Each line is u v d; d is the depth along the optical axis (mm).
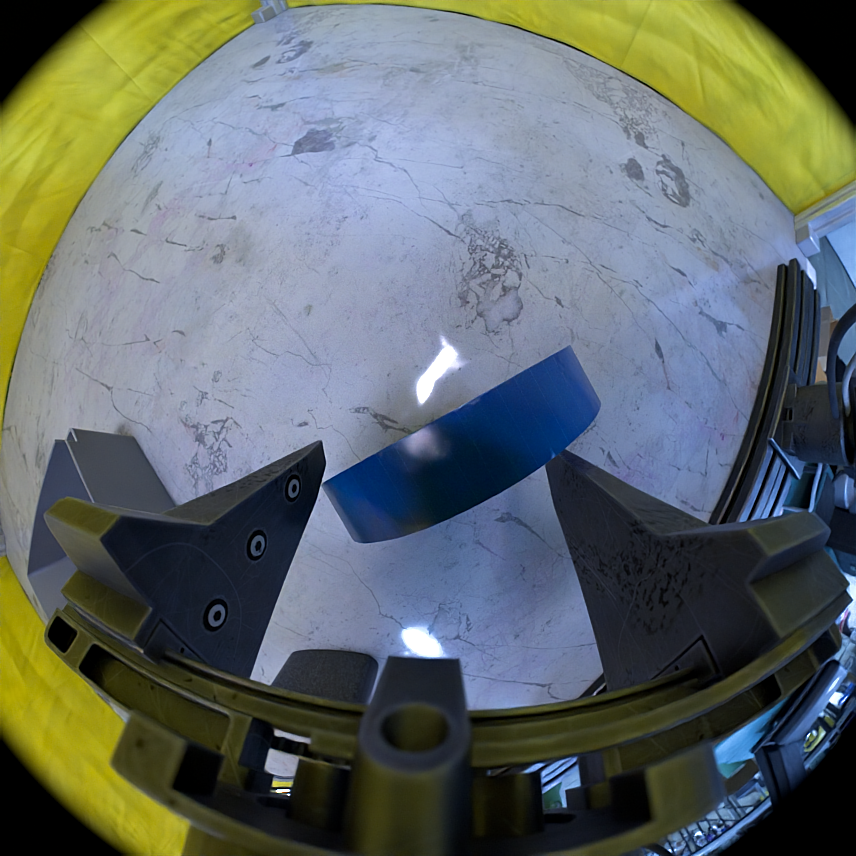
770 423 155
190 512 59
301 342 201
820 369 548
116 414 211
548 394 82
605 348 190
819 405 109
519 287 193
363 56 201
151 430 208
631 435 189
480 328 194
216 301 205
